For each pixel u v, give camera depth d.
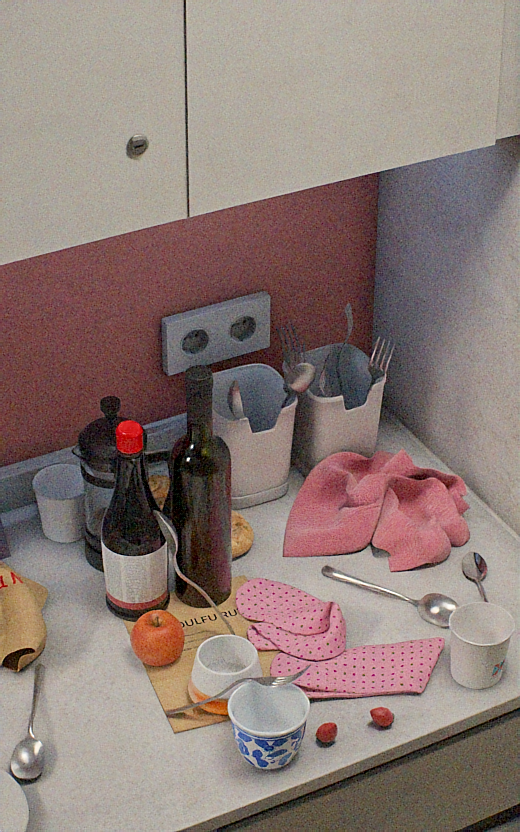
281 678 1.902
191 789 1.875
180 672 2.026
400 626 2.099
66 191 1.695
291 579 2.172
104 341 2.231
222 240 2.237
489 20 1.835
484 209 2.097
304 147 1.807
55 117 1.644
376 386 2.262
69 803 1.855
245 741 1.866
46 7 1.576
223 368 2.352
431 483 2.265
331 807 1.969
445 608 2.088
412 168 2.223
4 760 1.907
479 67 1.863
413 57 1.813
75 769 1.897
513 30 1.867
